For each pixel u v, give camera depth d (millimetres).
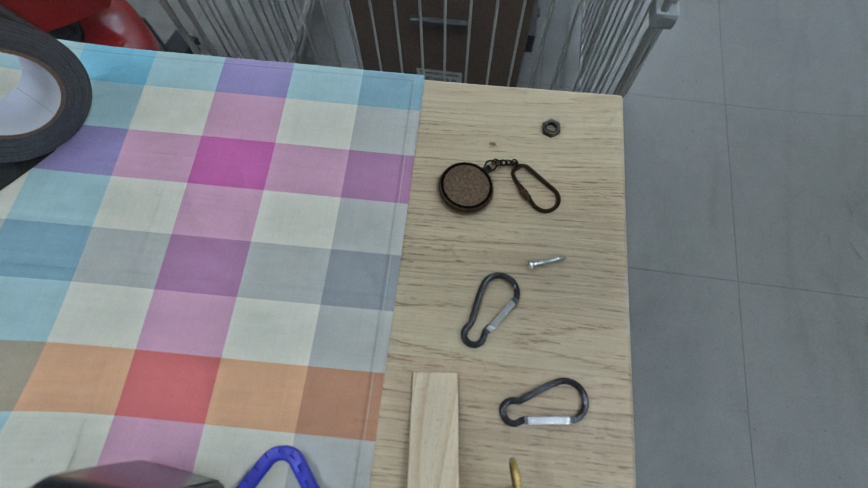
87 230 382
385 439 332
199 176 398
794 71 1244
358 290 367
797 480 929
